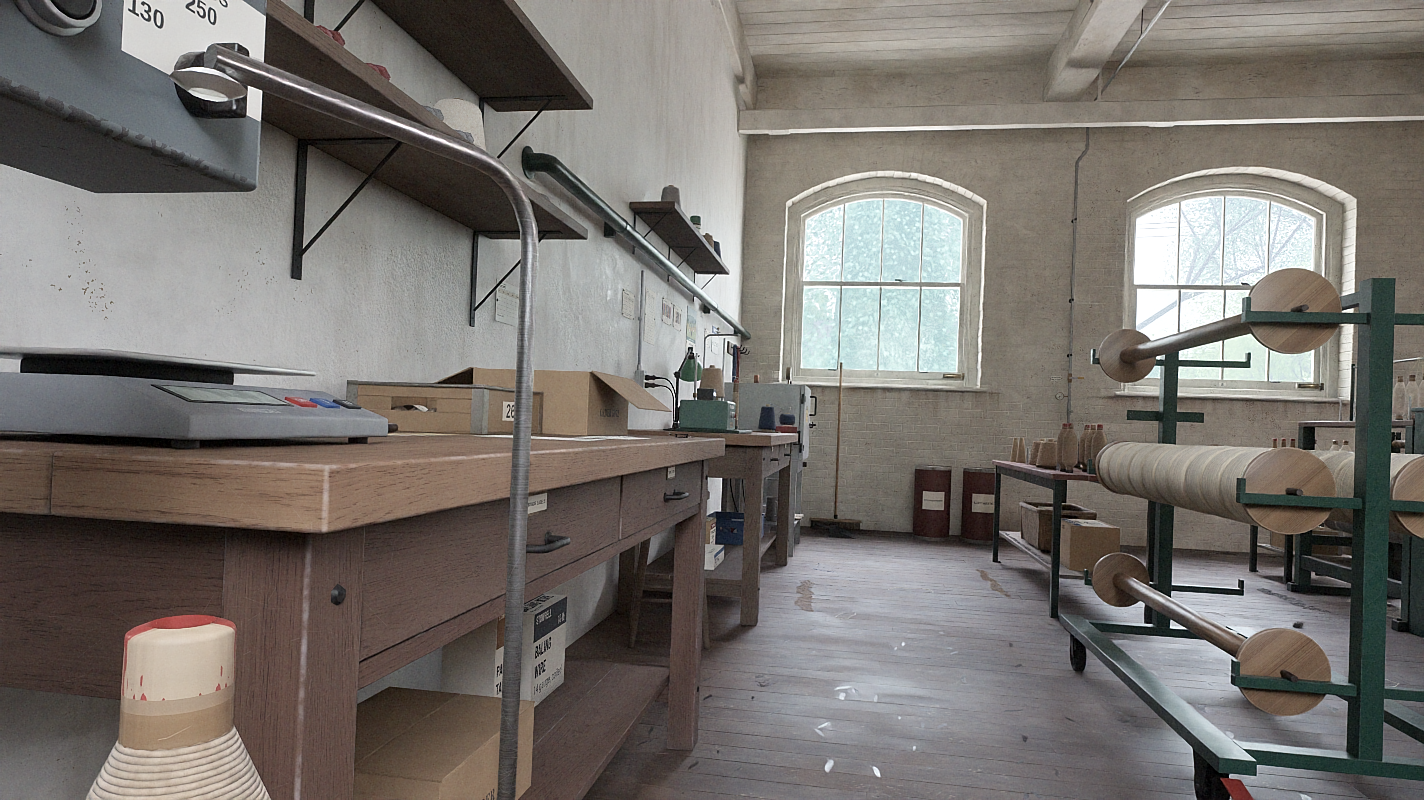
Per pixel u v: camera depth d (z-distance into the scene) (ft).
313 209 5.459
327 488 1.940
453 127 6.043
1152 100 21.434
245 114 1.386
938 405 24.350
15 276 3.552
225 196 4.703
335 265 5.709
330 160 5.614
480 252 7.870
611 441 5.079
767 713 8.533
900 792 6.788
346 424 3.052
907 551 20.475
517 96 7.657
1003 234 24.147
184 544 2.195
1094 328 23.672
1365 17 20.273
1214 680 10.360
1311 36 21.316
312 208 5.449
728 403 12.669
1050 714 8.848
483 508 3.096
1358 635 6.313
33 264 3.627
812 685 9.523
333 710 2.201
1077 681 10.088
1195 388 23.792
